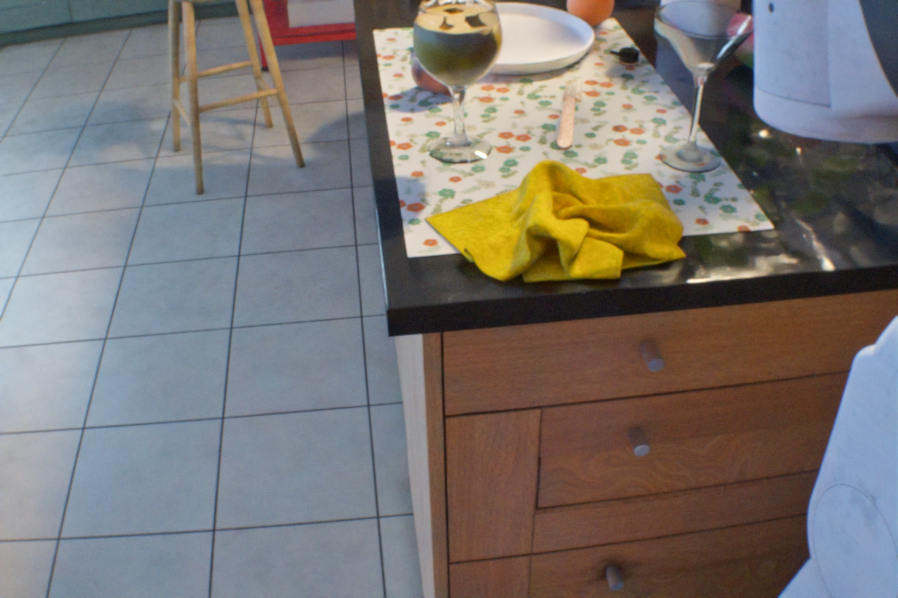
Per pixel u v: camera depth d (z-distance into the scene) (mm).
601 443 1106
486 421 1061
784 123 421
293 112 3379
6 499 1902
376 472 1963
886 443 650
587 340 1005
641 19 1539
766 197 1059
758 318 1014
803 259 956
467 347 992
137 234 2745
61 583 1726
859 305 1021
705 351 1035
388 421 2085
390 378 2201
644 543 1238
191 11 2643
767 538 1271
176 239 2714
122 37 4144
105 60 3919
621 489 1173
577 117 1229
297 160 3019
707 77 1339
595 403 1064
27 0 4026
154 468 1980
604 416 1079
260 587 1726
